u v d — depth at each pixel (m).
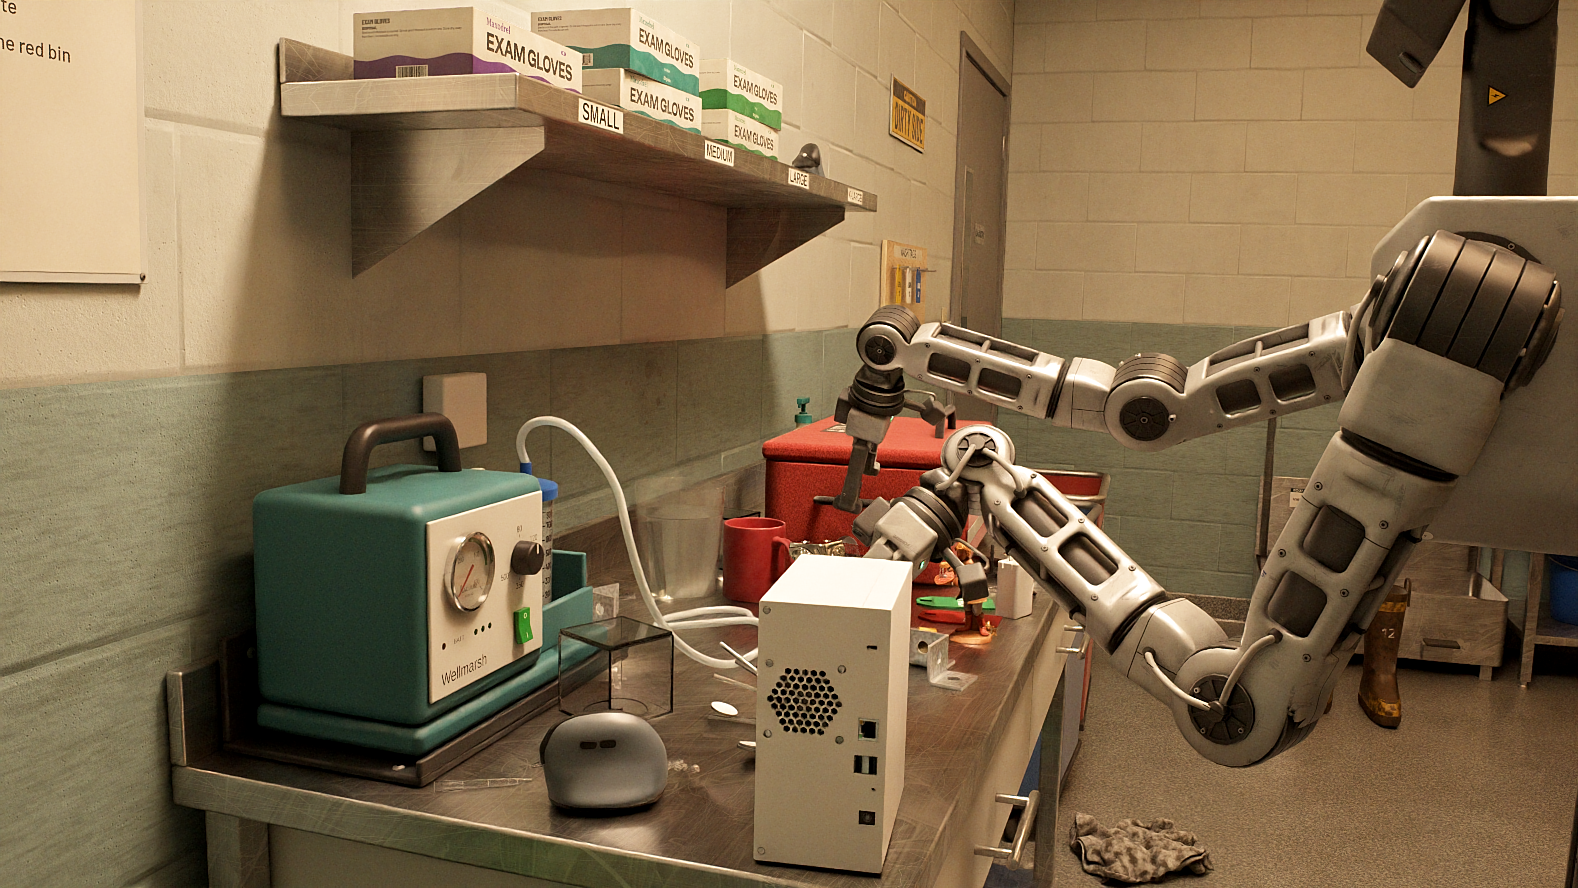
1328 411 4.844
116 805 0.943
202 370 1.008
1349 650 0.918
